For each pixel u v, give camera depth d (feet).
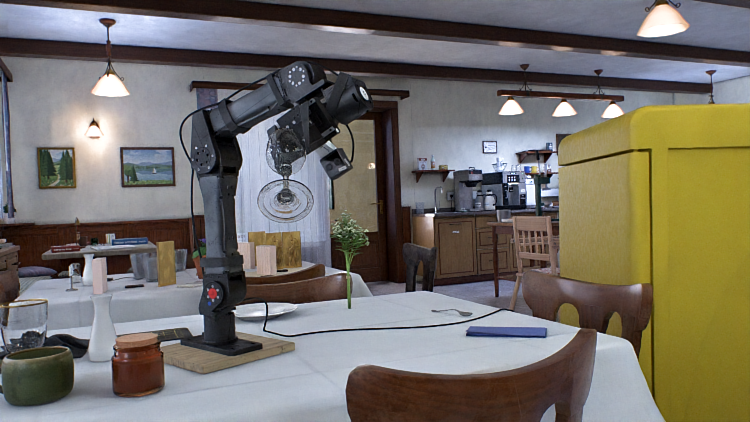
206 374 3.502
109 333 3.919
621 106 30.933
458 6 16.817
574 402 3.059
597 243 6.934
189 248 22.058
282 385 3.224
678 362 5.974
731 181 5.929
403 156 25.874
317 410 3.005
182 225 21.961
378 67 22.960
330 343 4.167
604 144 6.642
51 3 14.036
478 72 24.785
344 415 3.052
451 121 26.842
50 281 8.897
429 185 26.388
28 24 16.923
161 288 7.554
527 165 28.527
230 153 3.914
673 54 21.995
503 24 18.717
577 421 3.179
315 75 3.543
